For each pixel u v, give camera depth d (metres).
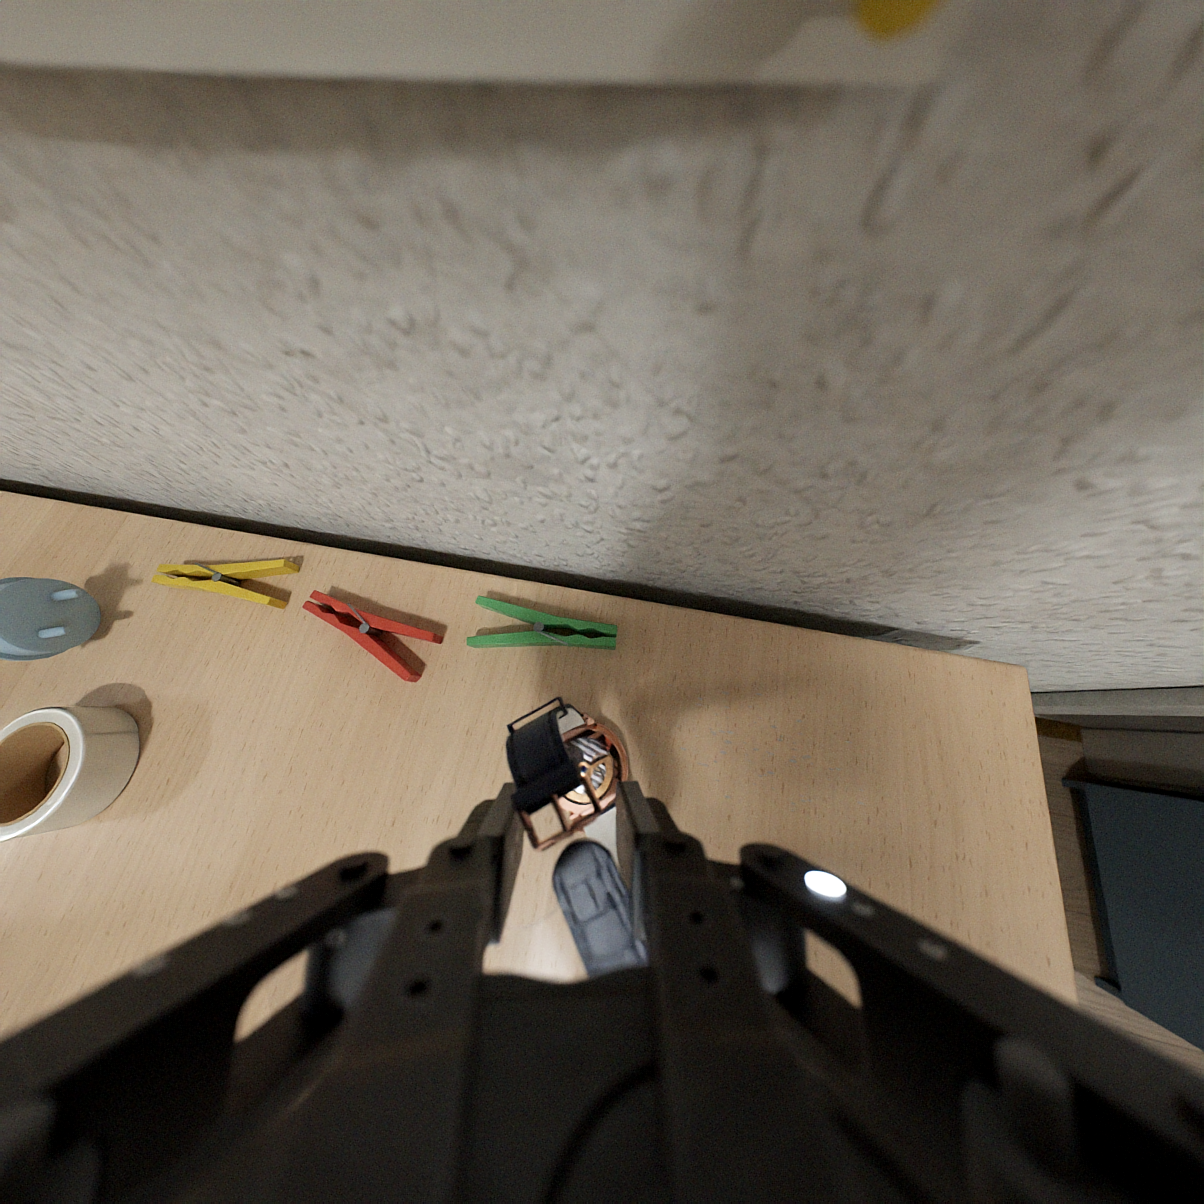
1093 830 0.807
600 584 0.230
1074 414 0.071
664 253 0.059
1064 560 0.115
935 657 0.170
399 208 0.060
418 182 0.057
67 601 0.185
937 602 0.161
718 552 0.156
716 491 0.116
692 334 0.071
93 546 0.215
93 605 0.194
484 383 0.092
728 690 0.170
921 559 0.130
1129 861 0.745
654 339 0.073
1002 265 0.053
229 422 0.134
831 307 0.062
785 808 0.154
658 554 0.170
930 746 0.158
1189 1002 0.643
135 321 0.096
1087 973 0.783
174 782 0.171
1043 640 0.178
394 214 0.061
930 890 0.143
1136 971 0.711
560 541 0.178
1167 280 0.051
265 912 0.058
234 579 0.199
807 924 0.061
